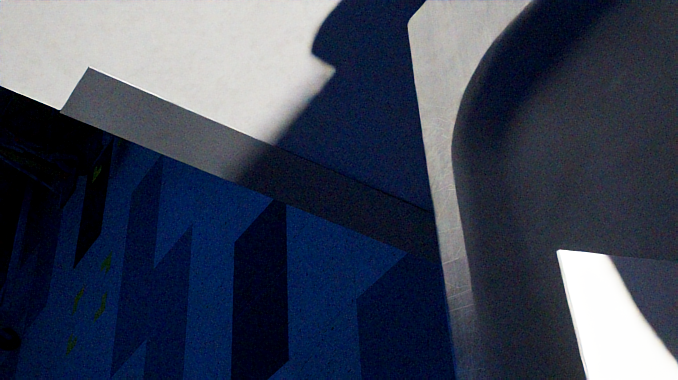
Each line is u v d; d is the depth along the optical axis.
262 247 3.089
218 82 0.747
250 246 3.168
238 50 0.726
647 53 0.420
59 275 4.988
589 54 0.452
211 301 3.275
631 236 0.391
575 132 0.441
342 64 0.739
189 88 0.750
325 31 0.717
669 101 0.399
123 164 4.718
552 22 0.467
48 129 5.165
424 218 0.865
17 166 4.904
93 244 4.671
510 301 0.422
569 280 0.327
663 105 0.401
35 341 4.933
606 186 0.413
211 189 3.632
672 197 0.380
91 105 0.756
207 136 0.784
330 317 2.589
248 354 2.913
